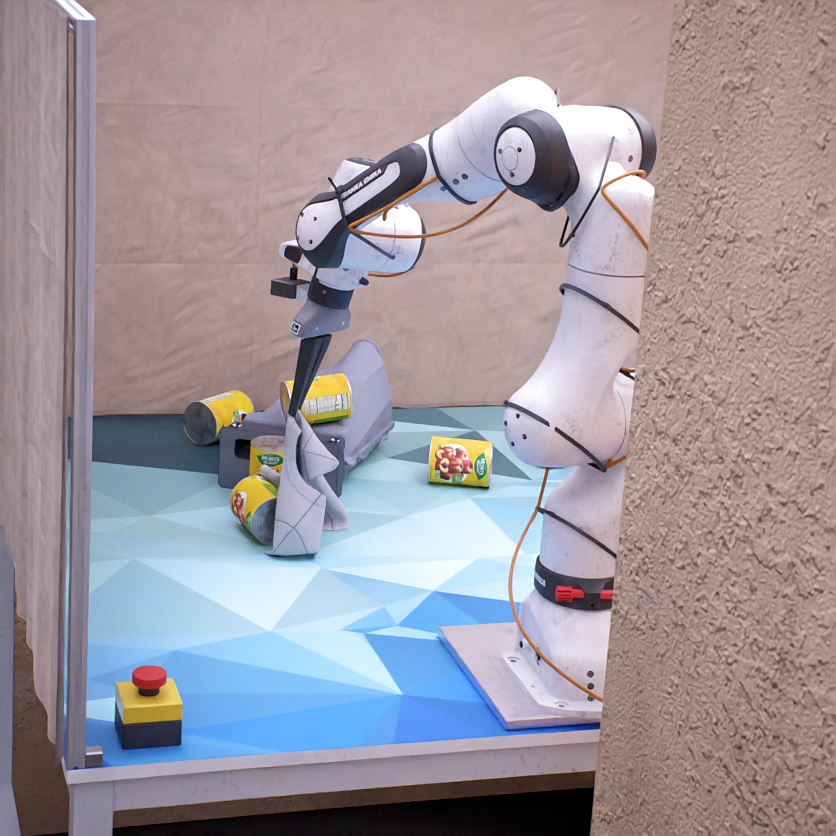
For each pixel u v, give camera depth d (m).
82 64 1.938
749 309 1.617
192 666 2.440
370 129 3.396
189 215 3.355
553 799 4.044
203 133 3.319
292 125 3.357
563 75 3.463
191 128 3.312
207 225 3.367
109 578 2.700
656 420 1.805
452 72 3.404
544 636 2.387
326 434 3.097
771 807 1.603
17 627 3.641
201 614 2.598
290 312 3.462
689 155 1.724
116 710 2.257
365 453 3.172
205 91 3.299
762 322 1.594
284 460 2.819
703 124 1.696
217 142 3.329
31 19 2.226
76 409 2.042
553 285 3.583
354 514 3.006
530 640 2.316
